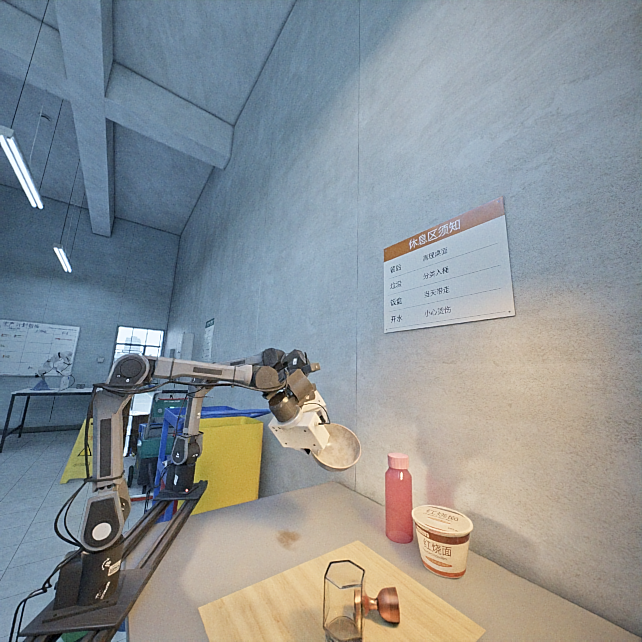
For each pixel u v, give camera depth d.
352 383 1.232
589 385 0.619
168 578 0.608
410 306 1.034
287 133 2.254
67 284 5.594
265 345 2.022
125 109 3.102
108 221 5.467
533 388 0.700
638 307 0.576
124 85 3.103
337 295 1.411
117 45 2.930
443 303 0.928
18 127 3.978
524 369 0.722
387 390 1.070
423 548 0.671
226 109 3.602
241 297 2.599
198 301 4.140
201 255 4.454
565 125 0.724
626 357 0.580
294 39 2.428
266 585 0.596
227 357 2.682
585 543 0.590
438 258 0.967
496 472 0.740
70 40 2.463
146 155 4.418
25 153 4.460
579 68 0.717
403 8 1.311
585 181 0.675
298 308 1.711
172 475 0.968
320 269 1.573
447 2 1.101
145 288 6.383
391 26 1.365
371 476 1.074
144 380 0.577
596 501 0.586
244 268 2.647
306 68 2.129
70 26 2.362
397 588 0.600
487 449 0.765
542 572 0.638
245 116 3.432
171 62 3.074
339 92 1.679
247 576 0.622
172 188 5.195
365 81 1.477
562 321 0.673
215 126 3.680
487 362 0.796
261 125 2.850
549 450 0.659
